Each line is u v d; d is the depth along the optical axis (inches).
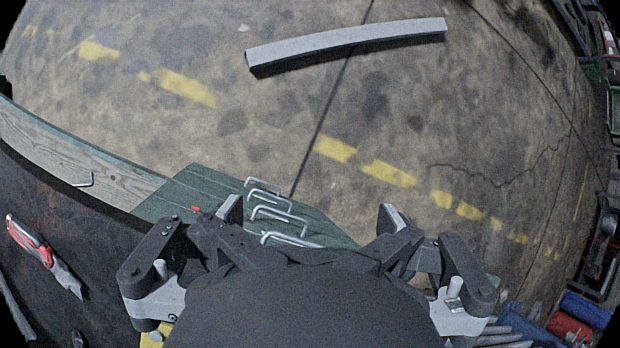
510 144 61.67
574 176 76.25
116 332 11.14
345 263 3.65
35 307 9.31
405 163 53.58
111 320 11.01
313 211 42.28
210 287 2.31
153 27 38.54
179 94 41.59
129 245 11.00
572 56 70.06
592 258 82.54
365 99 49.73
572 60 70.10
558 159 70.50
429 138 54.35
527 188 66.23
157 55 39.58
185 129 42.65
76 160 31.74
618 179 87.37
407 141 53.07
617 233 79.12
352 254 3.88
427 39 51.52
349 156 50.38
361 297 1.98
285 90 45.96
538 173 67.23
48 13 30.24
